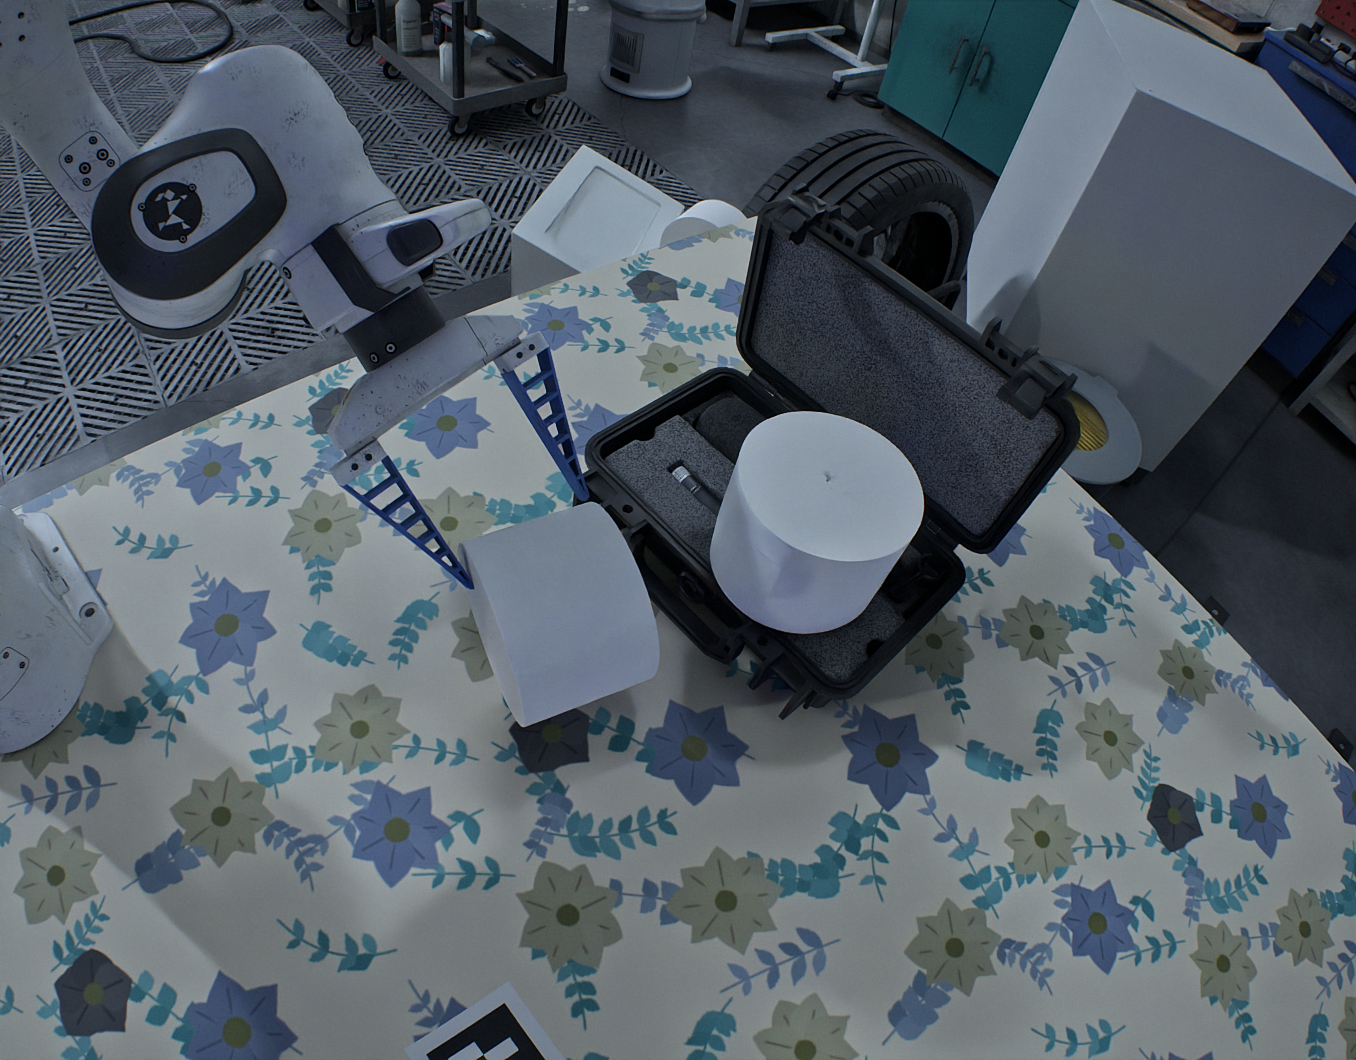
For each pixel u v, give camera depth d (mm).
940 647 655
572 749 565
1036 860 551
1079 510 773
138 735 516
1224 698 658
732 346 843
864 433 572
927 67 2588
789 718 601
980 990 489
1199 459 1969
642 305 864
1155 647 683
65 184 435
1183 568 1722
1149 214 1320
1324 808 596
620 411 765
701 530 629
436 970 460
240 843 486
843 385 654
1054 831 566
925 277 1653
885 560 513
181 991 421
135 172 364
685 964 484
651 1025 457
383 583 623
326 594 609
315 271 439
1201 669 674
